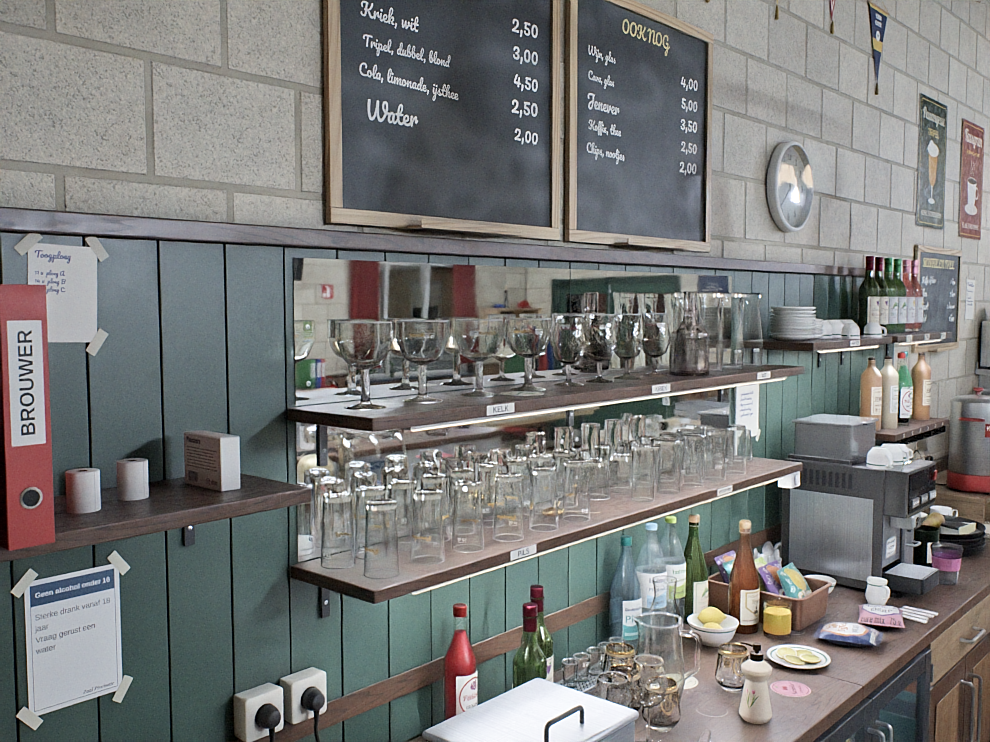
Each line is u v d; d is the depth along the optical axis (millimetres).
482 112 2144
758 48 3141
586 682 2349
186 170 1617
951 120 4692
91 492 1342
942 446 4840
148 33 1553
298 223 1795
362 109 1884
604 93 2490
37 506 1155
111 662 1537
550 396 1979
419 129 2002
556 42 2317
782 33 3268
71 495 1335
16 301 1126
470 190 2127
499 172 2197
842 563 3125
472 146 2125
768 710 2128
